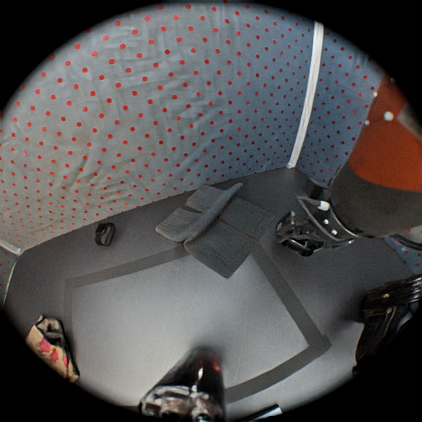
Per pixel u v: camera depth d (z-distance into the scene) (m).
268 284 0.240
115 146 0.267
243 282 0.249
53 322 0.152
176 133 0.304
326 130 0.330
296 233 0.222
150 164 0.339
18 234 0.260
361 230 0.101
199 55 0.178
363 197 0.084
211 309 0.216
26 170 0.185
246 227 0.336
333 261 0.248
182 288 0.248
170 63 0.177
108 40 0.100
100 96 0.176
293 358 0.132
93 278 0.257
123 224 0.375
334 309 0.177
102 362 0.128
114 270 0.275
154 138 0.293
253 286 0.241
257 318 0.196
